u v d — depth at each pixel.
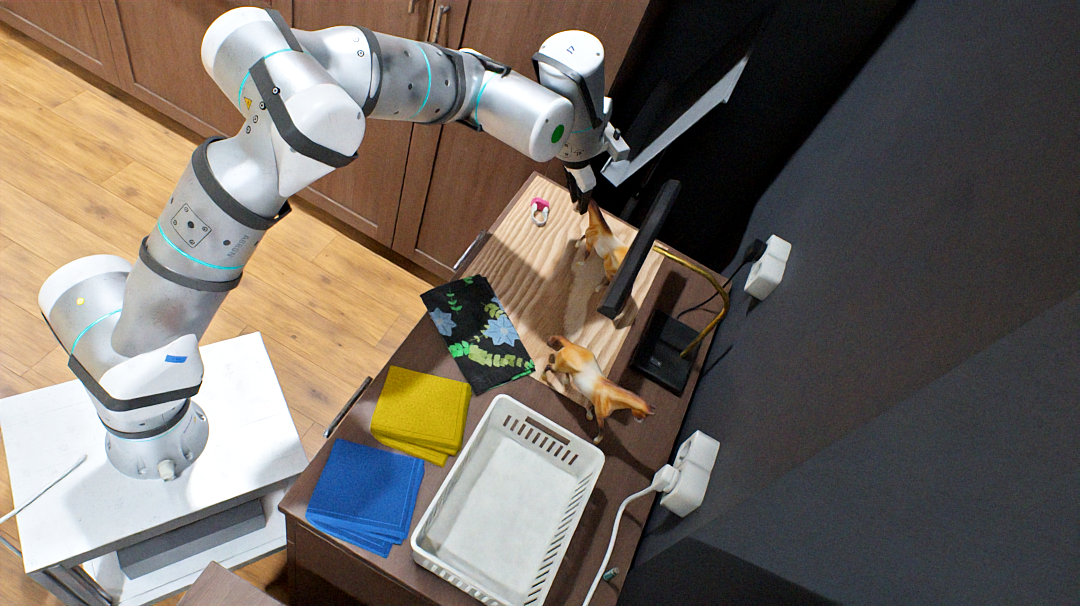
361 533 0.972
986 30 0.889
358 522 0.974
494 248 1.351
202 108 2.088
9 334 1.736
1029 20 0.776
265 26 0.708
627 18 1.291
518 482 1.082
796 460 0.728
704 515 0.900
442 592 0.960
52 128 2.131
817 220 1.157
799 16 1.602
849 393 0.696
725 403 1.085
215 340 1.880
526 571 1.006
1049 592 0.681
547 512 1.067
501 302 1.279
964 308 0.579
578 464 1.097
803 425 0.759
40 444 1.098
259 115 0.684
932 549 0.714
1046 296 0.487
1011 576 0.689
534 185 1.487
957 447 0.602
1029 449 0.569
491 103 0.983
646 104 1.714
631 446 1.180
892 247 0.794
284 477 1.174
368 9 1.546
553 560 0.959
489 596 0.892
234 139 0.709
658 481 0.970
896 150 0.968
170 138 2.237
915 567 0.749
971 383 0.549
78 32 2.096
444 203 1.882
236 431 1.196
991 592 0.721
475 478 1.066
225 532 1.408
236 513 1.410
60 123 2.151
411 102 0.855
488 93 0.985
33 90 2.195
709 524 0.876
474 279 1.283
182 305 0.763
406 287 2.158
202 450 1.157
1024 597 0.703
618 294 1.051
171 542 1.347
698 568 0.972
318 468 1.011
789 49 1.663
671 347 1.310
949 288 0.621
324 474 1.000
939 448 0.612
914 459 0.635
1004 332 0.510
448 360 1.177
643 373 1.267
